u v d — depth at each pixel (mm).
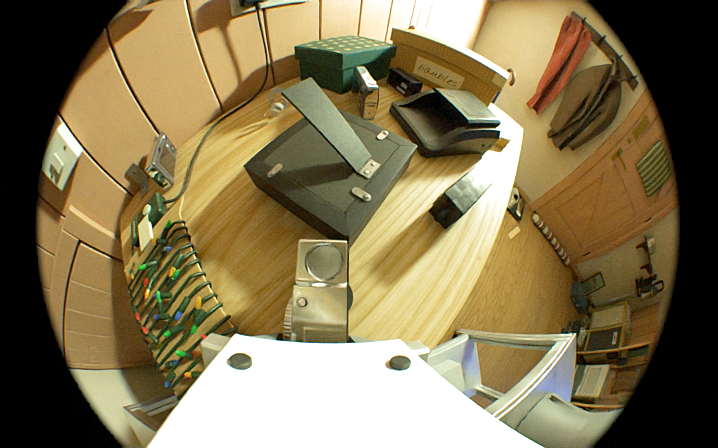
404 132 239
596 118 289
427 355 67
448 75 273
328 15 209
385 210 185
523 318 846
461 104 201
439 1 271
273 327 132
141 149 140
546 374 168
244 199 176
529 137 892
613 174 364
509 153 264
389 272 161
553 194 952
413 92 273
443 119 243
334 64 216
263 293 143
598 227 646
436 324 144
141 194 162
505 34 466
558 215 1003
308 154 160
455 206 152
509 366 710
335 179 151
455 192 157
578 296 810
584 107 339
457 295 156
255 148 206
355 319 142
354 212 140
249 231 163
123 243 128
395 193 194
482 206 201
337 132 139
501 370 704
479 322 840
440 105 250
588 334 661
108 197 107
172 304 107
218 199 174
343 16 228
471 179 167
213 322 110
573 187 761
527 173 1087
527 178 1112
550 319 833
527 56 478
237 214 169
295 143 165
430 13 320
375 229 176
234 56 173
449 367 549
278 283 148
